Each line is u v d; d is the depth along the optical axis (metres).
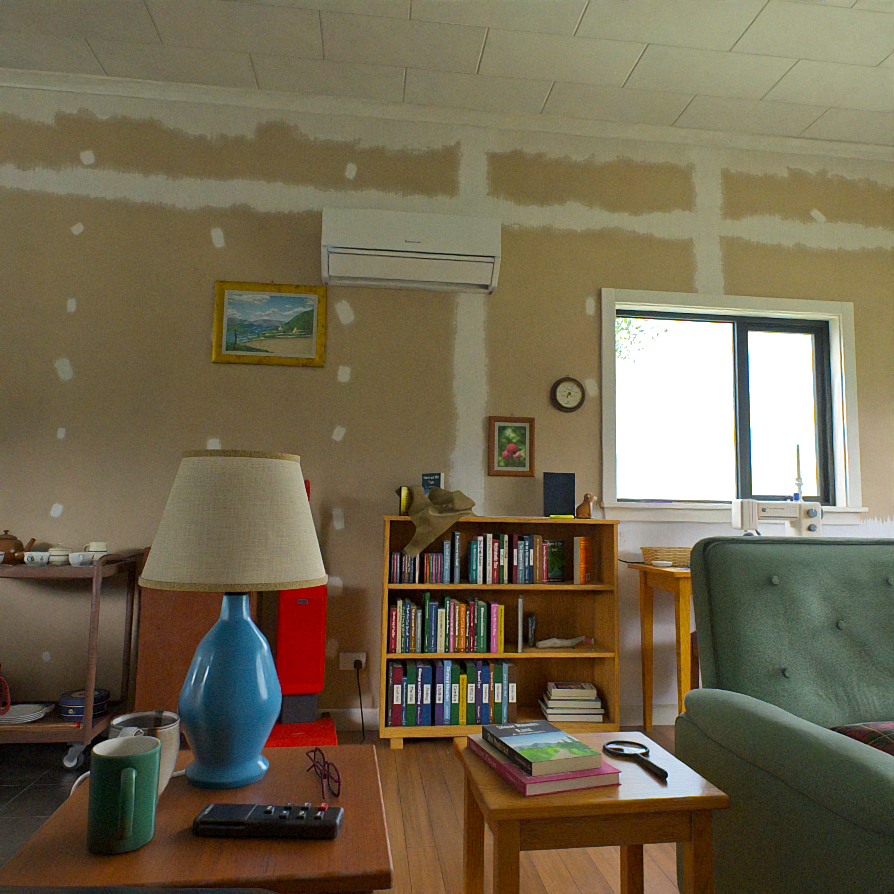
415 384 3.218
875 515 3.428
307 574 0.986
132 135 3.175
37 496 2.976
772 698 1.499
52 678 2.913
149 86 3.167
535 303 3.326
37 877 0.721
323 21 2.757
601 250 3.393
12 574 2.519
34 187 3.100
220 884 0.722
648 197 3.450
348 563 3.103
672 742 2.940
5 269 3.051
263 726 0.984
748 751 1.229
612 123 3.408
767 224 3.513
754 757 1.215
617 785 1.154
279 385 3.144
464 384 3.246
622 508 3.265
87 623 2.950
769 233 3.510
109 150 3.156
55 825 0.840
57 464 2.998
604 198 3.421
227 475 0.963
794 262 3.510
